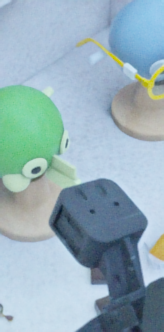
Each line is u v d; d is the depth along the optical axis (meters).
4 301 0.747
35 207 0.797
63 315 0.737
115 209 0.469
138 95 0.892
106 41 1.015
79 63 0.985
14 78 0.940
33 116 0.712
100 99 0.940
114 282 0.457
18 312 0.739
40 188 0.783
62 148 0.741
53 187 0.822
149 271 0.772
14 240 0.797
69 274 0.769
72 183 0.735
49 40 0.952
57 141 0.733
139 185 0.848
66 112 0.924
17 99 0.717
